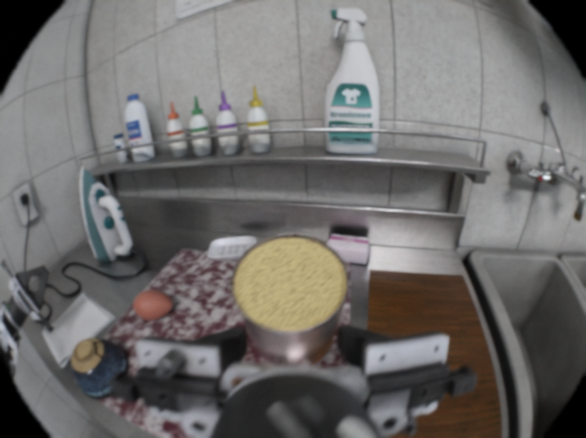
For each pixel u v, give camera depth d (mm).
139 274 549
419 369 97
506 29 286
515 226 501
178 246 660
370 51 423
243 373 82
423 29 367
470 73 382
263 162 474
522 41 280
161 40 494
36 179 491
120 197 802
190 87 548
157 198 737
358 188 576
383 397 87
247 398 63
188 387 90
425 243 573
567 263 426
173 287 505
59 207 601
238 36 463
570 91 264
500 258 517
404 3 347
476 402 232
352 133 435
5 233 370
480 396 238
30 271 274
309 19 416
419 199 549
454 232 539
